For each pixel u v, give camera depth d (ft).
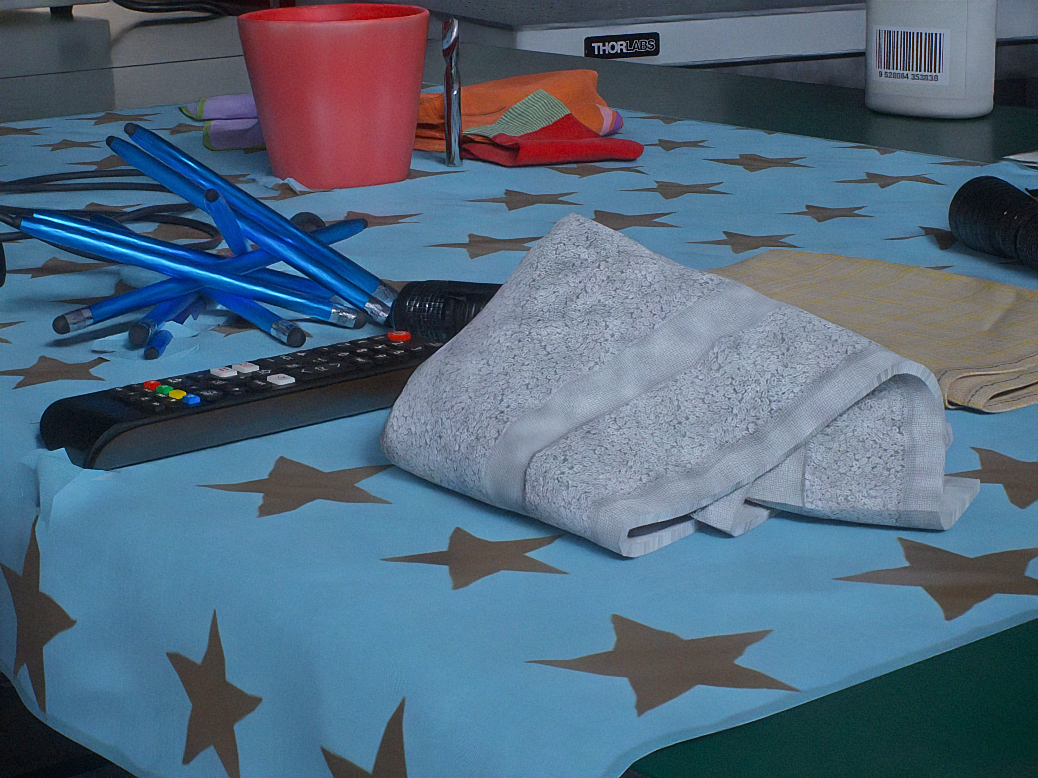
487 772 1.645
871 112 4.867
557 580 1.924
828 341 2.057
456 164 4.203
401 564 1.973
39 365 2.734
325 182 3.943
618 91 5.335
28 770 5.240
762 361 2.055
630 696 1.660
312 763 1.859
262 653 1.918
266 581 1.937
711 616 1.830
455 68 4.157
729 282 2.134
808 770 1.538
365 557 1.993
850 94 5.183
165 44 6.719
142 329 2.715
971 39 4.658
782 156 4.248
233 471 2.269
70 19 7.665
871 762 1.549
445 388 2.146
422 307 2.706
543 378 2.092
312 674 1.849
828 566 1.944
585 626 1.813
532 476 2.016
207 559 2.011
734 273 3.050
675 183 3.974
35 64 6.234
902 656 1.734
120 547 2.128
